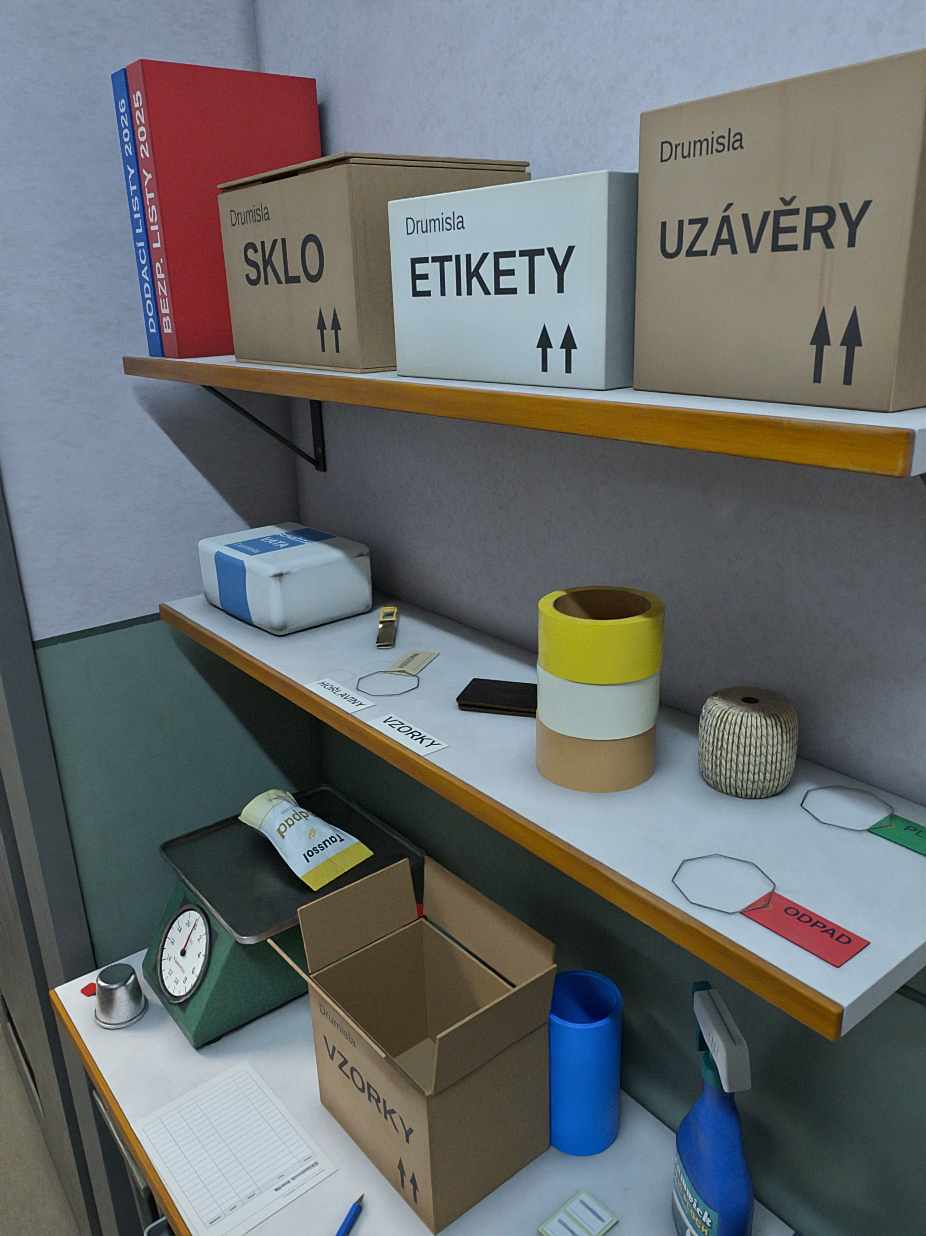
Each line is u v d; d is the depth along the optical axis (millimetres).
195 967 1230
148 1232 1138
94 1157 1554
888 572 713
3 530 1174
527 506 1020
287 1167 1040
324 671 1033
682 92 757
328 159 773
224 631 1166
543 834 713
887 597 719
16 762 1271
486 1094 956
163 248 1051
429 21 966
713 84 734
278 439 1295
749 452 491
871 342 474
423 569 1206
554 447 966
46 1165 2146
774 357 522
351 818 1412
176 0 1159
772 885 643
